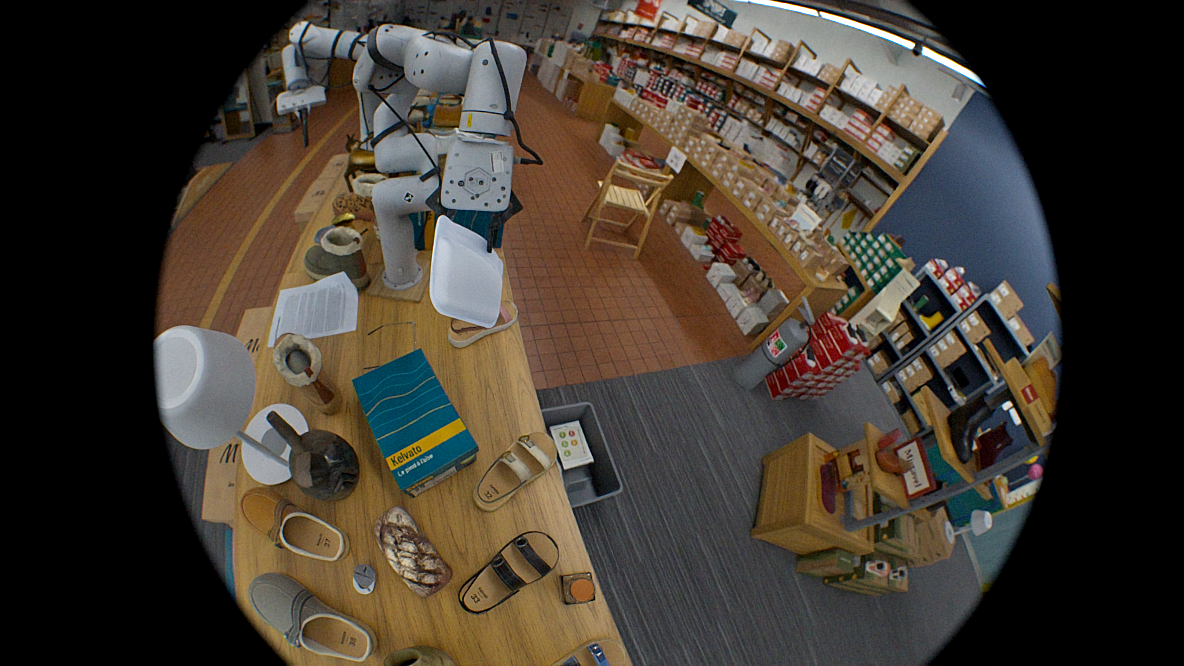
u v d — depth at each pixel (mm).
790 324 1822
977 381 2202
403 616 372
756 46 4240
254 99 1890
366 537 432
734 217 4448
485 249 468
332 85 3490
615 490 1276
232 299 1146
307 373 418
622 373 1921
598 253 2583
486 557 504
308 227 789
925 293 2782
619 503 1430
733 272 2872
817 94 3543
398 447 479
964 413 765
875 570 1146
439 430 529
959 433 743
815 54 3578
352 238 658
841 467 1392
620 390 1841
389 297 760
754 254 3818
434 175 623
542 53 7138
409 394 545
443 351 741
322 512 416
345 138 2590
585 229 2748
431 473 479
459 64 300
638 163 3731
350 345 645
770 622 1190
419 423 522
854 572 1244
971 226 2085
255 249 1394
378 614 353
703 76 5811
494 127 340
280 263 1437
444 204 381
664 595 1193
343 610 327
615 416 1725
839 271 2238
